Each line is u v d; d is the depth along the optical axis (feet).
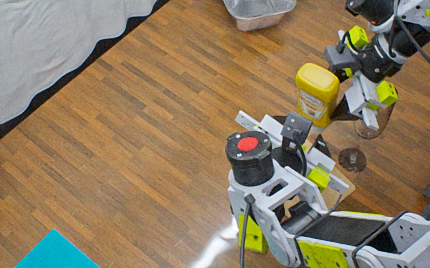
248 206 2.346
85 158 3.615
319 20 4.431
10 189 3.460
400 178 3.650
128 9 4.273
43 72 3.787
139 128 3.767
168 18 4.357
